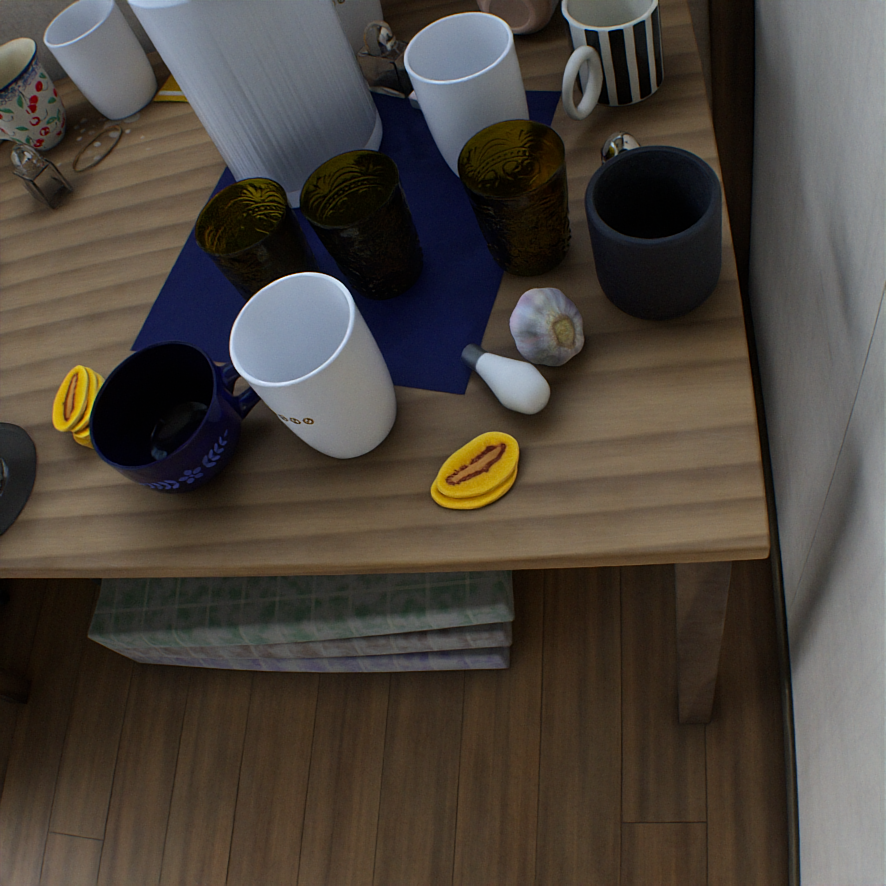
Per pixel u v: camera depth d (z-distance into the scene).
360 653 1.207
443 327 0.696
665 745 1.133
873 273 0.543
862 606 0.639
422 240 0.745
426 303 0.712
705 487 0.577
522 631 1.262
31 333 0.833
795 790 1.004
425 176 0.781
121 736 1.350
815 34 0.619
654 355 0.634
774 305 1.054
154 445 0.703
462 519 0.615
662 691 1.168
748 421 0.590
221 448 0.647
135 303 0.809
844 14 0.519
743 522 0.559
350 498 0.647
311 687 1.307
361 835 1.183
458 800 1.173
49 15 0.984
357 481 0.652
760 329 1.226
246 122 0.710
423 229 0.751
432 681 1.262
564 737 1.175
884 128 0.471
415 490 0.635
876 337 0.552
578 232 0.706
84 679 1.417
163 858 1.238
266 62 0.664
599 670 1.205
